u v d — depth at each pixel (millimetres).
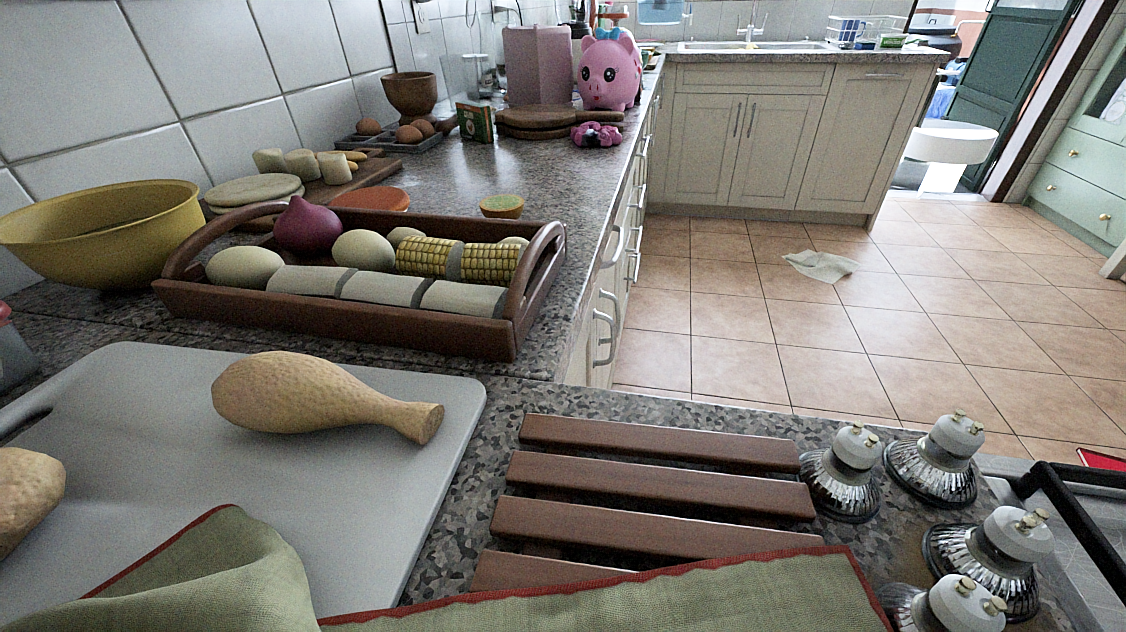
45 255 407
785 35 2560
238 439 302
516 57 1090
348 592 223
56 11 493
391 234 501
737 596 210
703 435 288
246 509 261
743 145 2424
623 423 297
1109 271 2088
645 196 2570
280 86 782
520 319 375
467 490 278
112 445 300
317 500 264
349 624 211
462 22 1383
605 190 694
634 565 239
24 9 469
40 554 242
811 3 2453
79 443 302
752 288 2096
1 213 468
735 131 2351
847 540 248
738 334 1818
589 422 298
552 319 422
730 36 2614
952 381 1580
